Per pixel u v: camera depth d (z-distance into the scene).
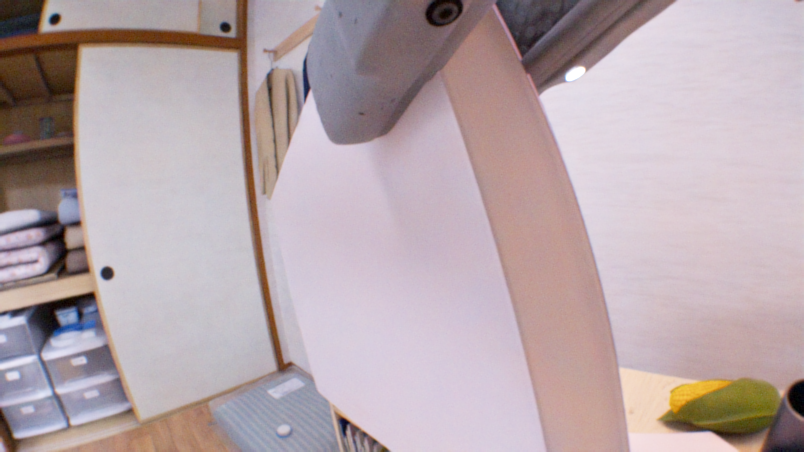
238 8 1.698
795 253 0.425
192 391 1.569
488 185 0.053
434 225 0.063
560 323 0.053
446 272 0.062
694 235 0.574
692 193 0.568
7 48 0.766
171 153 1.502
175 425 1.382
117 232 1.321
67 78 1.436
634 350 0.684
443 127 0.056
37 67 1.089
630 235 0.669
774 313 0.460
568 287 0.056
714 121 0.514
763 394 0.223
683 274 0.597
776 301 0.457
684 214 0.584
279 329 1.955
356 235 0.097
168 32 1.389
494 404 0.055
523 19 0.065
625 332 0.697
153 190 1.446
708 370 0.564
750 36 0.420
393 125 0.067
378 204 0.082
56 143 1.436
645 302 0.660
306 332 0.192
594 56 0.063
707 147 0.533
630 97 0.622
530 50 0.065
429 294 0.068
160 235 1.480
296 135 0.137
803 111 0.376
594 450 0.051
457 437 0.067
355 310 0.108
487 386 0.057
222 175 1.709
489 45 0.063
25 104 1.412
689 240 0.583
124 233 1.347
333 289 0.126
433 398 0.074
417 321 0.074
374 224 0.085
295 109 1.411
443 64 0.053
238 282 1.791
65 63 1.257
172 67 1.455
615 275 0.703
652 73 0.580
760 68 0.423
